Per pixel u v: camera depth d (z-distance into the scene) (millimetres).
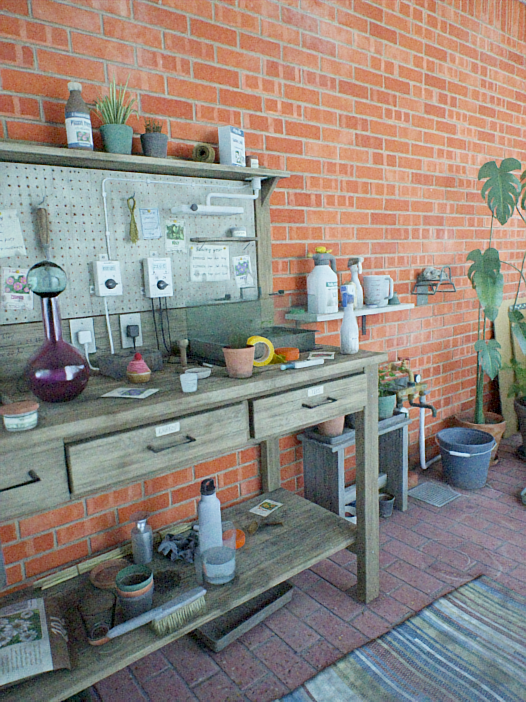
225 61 1815
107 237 1575
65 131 1507
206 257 1808
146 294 1670
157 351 1514
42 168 1444
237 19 1827
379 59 2303
